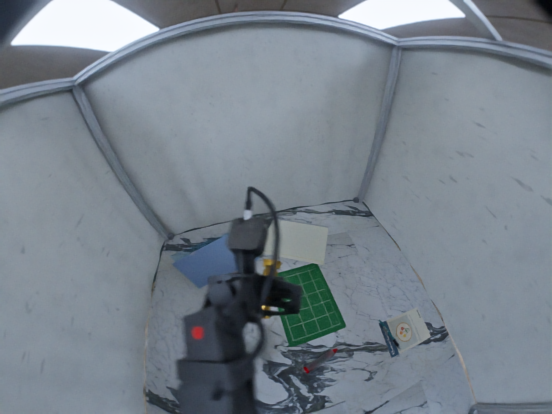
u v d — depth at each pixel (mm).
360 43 299
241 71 358
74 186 261
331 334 523
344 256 719
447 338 448
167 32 169
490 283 298
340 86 448
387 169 681
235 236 200
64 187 225
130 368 361
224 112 466
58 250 212
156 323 542
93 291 320
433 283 545
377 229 817
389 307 563
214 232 840
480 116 198
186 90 354
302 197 892
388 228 790
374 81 429
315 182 816
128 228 532
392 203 711
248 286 182
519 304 194
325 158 713
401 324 515
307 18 220
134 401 311
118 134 362
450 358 399
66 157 211
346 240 775
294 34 278
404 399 353
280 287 226
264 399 401
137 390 350
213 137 529
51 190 183
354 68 384
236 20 199
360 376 427
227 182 710
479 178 280
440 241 488
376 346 481
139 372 392
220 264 614
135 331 462
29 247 127
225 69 341
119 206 488
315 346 502
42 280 158
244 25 230
